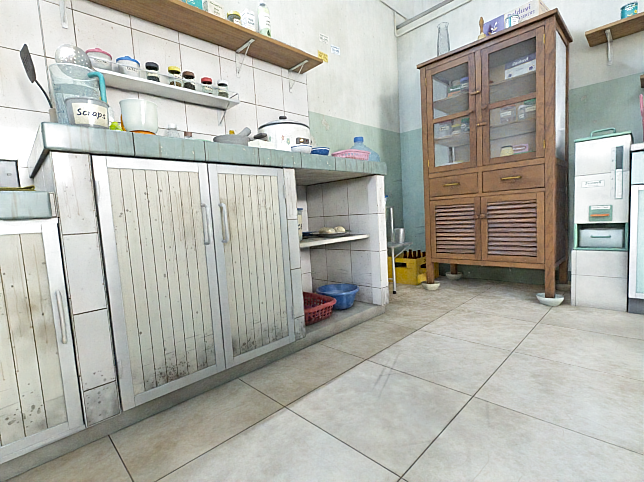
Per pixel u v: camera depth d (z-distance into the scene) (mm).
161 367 956
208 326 1055
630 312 1577
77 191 807
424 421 869
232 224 1108
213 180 1053
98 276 841
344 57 2320
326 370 1187
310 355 1323
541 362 1150
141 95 1400
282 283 1265
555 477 668
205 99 1518
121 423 912
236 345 1128
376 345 1382
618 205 1589
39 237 764
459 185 2058
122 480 730
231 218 1105
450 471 700
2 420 726
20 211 720
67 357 802
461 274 2512
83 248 818
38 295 765
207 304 1051
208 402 1025
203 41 1587
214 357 1072
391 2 2715
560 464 700
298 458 764
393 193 2797
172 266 972
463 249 2094
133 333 902
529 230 1815
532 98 1740
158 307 946
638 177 1473
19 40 1128
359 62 2438
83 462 794
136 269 904
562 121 1895
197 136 1576
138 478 734
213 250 1058
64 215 790
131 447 838
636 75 1790
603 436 775
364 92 2488
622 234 1620
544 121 1711
